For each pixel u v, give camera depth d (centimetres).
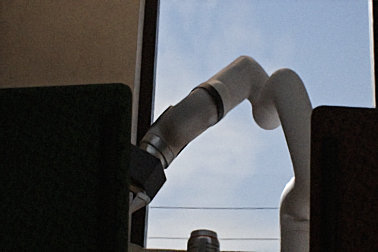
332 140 133.2
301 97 205.0
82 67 287.6
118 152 130.4
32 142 132.9
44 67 288.3
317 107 135.9
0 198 131.8
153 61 301.4
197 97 204.4
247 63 216.1
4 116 134.5
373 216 131.8
